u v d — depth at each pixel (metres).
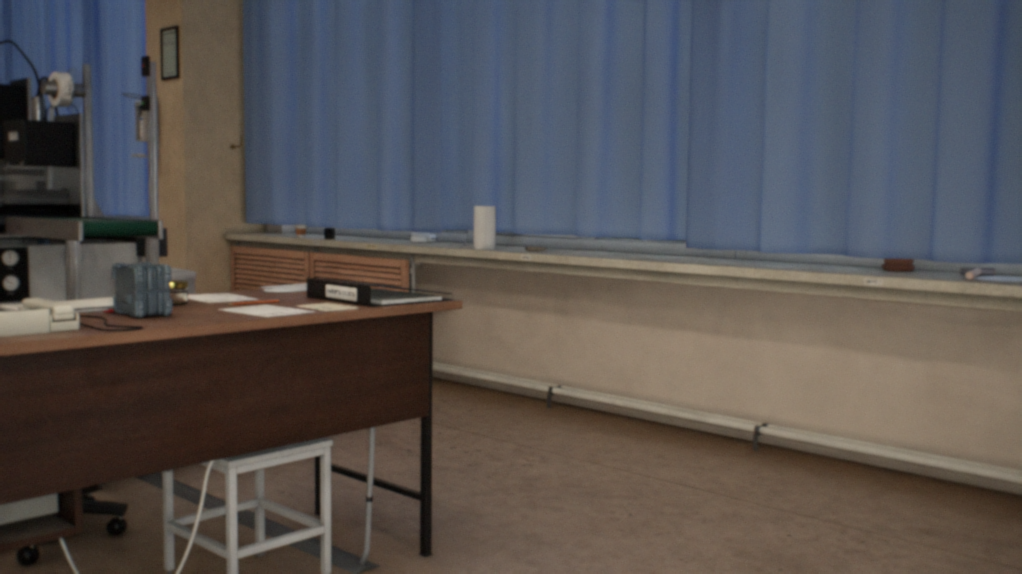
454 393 5.180
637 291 4.620
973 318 3.589
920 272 3.736
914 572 2.758
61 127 4.369
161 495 3.369
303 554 2.834
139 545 2.889
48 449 2.004
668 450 4.063
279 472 3.666
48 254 4.361
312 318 2.415
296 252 5.960
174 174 6.369
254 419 2.359
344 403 2.556
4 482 1.945
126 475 2.131
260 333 2.355
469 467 3.768
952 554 2.903
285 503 3.300
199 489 3.443
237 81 6.513
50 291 4.379
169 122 6.376
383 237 6.143
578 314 4.876
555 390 4.836
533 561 2.804
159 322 2.230
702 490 3.510
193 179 6.330
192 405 2.235
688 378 4.452
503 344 5.245
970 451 3.622
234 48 6.480
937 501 3.417
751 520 3.188
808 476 3.706
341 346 2.536
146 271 2.293
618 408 4.736
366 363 2.601
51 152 4.345
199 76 6.310
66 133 4.387
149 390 2.156
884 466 3.849
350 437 4.210
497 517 3.185
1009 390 3.518
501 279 5.228
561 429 4.406
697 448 4.101
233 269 6.466
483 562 2.791
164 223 6.498
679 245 4.640
